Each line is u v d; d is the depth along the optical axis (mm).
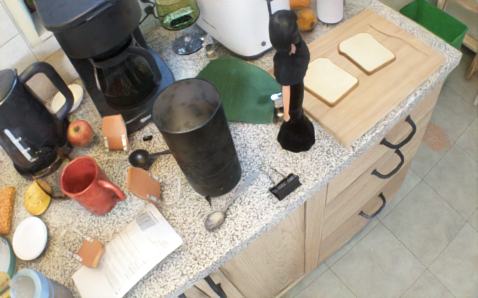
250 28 744
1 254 569
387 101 673
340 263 1390
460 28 1541
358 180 869
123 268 547
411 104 691
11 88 596
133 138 746
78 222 651
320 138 670
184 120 597
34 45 765
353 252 1406
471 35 1853
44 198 668
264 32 770
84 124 721
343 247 1427
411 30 803
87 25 535
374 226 1451
